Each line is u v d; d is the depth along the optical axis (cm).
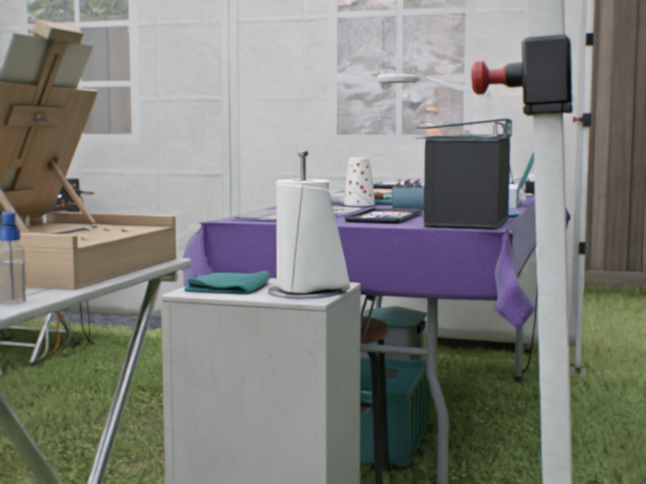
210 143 400.1
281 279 186.8
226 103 395.5
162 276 153.6
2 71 131.9
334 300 183.6
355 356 201.6
